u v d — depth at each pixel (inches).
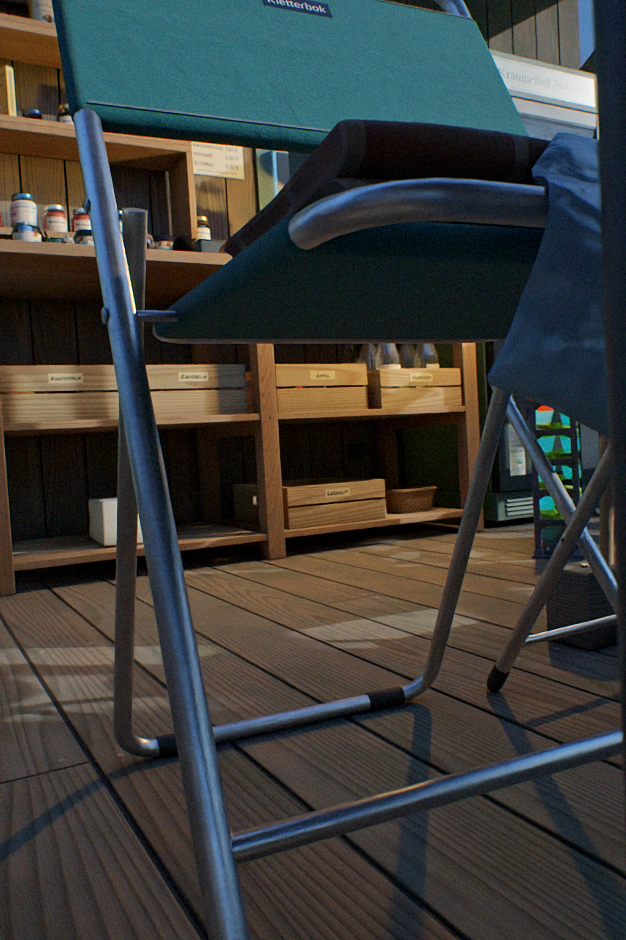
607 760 31.24
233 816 28.31
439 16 33.44
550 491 36.58
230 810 28.79
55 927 22.23
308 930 21.44
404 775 30.90
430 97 30.51
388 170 16.74
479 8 134.02
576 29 144.89
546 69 108.25
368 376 100.24
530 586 66.62
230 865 15.99
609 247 6.32
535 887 22.84
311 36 29.61
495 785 18.92
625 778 6.68
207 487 108.13
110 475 105.01
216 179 111.67
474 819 27.06
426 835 26.17
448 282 18.26
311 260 15.23
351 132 16.01
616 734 20.72
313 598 66.93
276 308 20.44
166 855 25.86
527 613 37.28
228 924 15.48
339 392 96.51
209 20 27.93
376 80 29.78
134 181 106.08
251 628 57.22
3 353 98.47
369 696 38.20
